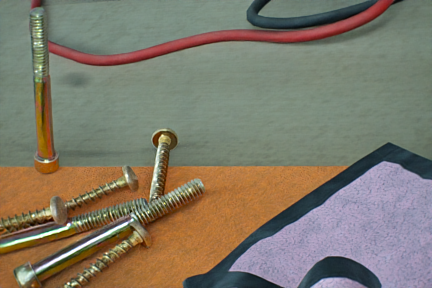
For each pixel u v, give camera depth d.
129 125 0.507
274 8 0.549
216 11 0.565
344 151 0.443
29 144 0.521
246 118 0.482
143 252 0.425
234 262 0.398
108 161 0.489
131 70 0.545
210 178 0.448
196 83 0.517
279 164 0.449
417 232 0.379
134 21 0.584
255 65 0.513
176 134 0.474
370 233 0.389
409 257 0.371
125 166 0.454
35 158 0.483
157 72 0.536
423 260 0.367
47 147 0.479
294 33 0.510
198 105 0.502
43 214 0.441
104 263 0.418
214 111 0.494
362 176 0.416
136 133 0.500
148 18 0.582
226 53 0.530
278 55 0.514
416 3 0.512
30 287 0.423
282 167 0.439
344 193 0.411
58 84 0.557
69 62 0.572
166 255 0.419
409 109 0.451
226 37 0.535
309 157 0.447
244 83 0.504
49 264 0.424
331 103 0.471
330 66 0.493
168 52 0.545
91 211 0.456
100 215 0.441
